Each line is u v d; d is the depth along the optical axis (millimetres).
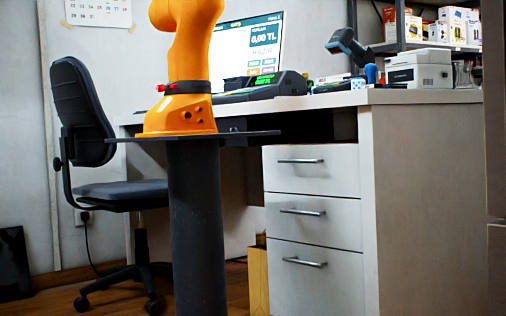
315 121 2163
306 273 1832
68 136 2231
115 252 2891
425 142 1722
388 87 1672
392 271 1637
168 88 1565
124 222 2919
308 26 3664
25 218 2626
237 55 2772
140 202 2226
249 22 2759
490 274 439
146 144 2759
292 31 3583
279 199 1906
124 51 2909
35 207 2652
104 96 2847
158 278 2770
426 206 1728
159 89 1588
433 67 1805
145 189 2232
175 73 1574
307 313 1841
